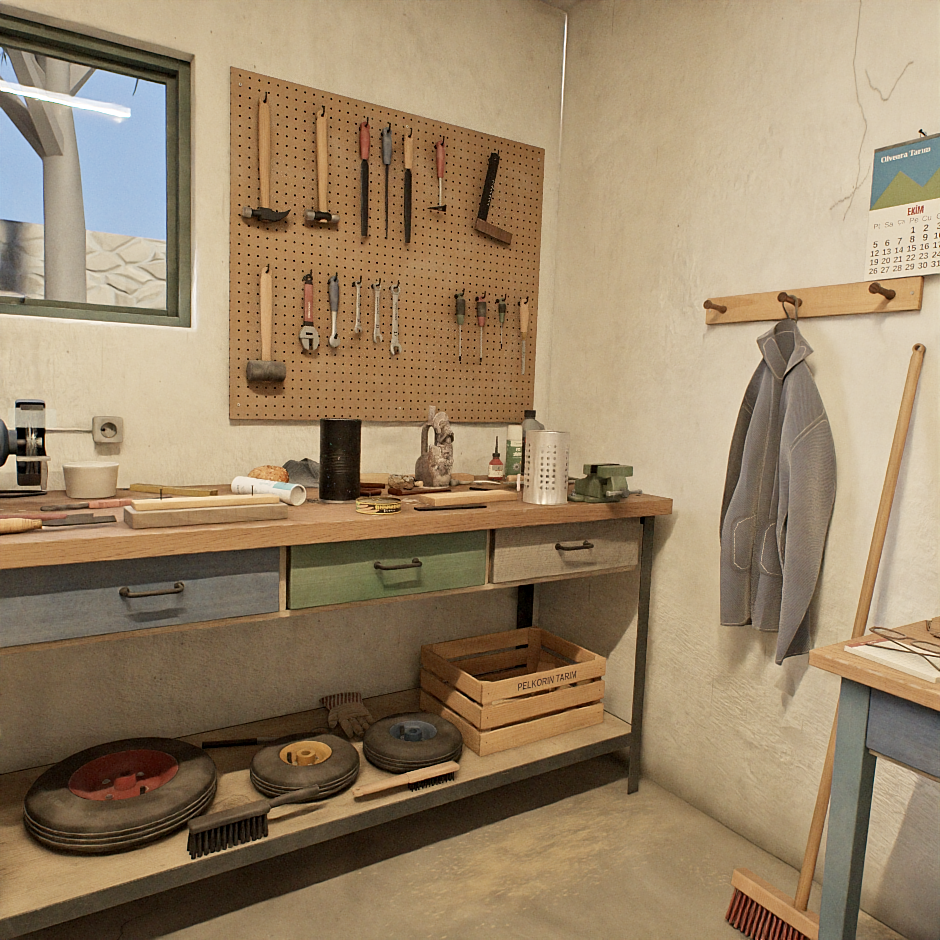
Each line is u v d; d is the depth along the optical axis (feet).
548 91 8.227
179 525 4.693
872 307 5.391
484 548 5.940
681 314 6.965
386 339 7.398
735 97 6.412
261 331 6.616
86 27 5.891
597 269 7.915
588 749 6.796
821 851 5.904
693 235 6.825
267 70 6.598
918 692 3.499
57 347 5.943
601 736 6.982
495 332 8.087
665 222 7.103
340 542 5.262
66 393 6.011
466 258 7.795
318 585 5.206
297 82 6.750
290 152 6.698
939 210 4.977
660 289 7.175
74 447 6.083
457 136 7.589
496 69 7.848
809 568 5.589
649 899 5.663
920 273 5.093
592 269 7.982
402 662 7.983
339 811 5.588
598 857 6.157
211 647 6.863
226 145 6.476
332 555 5.239
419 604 8.025
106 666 6.391
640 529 7.478
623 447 7.655
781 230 6.072
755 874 5.446
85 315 6.223
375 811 5.641
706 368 6.737
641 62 7.320
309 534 4.987
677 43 6.935
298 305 6.883
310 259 6.899
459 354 7.727
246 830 5.171
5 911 4.418
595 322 7.961
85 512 5.059
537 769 6.485
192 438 6.576
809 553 5.591
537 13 8.049
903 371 5.285
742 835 6.530
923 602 5.206
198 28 6.262
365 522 5.201
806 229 5.887
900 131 5.265
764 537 5.882
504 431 8.389
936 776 3.509
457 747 6.329
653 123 7.206
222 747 6.505
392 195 7.272
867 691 3.805
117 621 4.522
